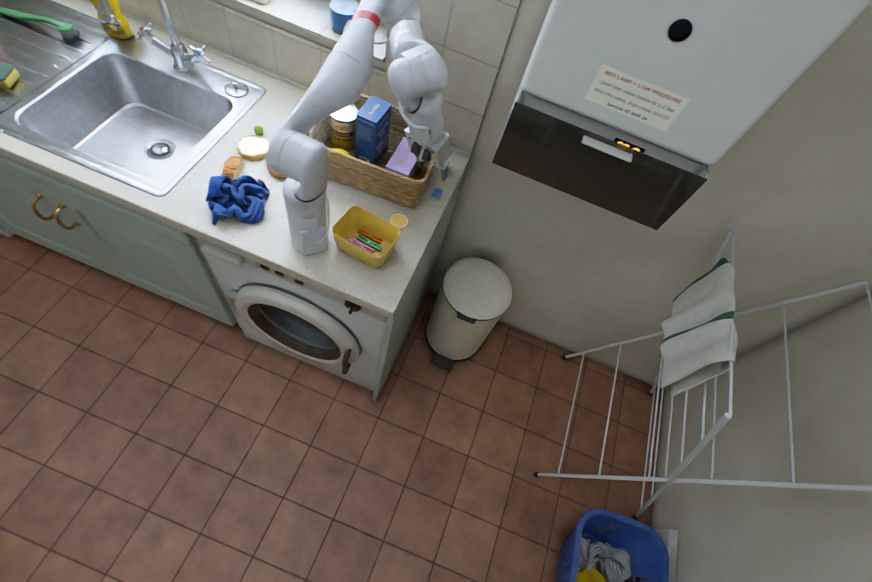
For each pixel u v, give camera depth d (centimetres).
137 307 190.5
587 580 166.7
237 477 166.6
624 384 214.0
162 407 173.5
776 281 139.9
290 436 176.6
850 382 125.9
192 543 154.6
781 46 66.2
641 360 202.5
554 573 169.9
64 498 154.3
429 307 215.4
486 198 155.2
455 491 177.6
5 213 164.6
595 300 179.4
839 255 124.9
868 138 99.2
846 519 112.1
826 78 93.0
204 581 150.2
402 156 124.7
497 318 171.3
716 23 66.7
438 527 170.4
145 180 115.6
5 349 173.6
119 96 144.6
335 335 140.3
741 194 120.6
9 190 144.6
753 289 145.8
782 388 148.1
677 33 69.4
